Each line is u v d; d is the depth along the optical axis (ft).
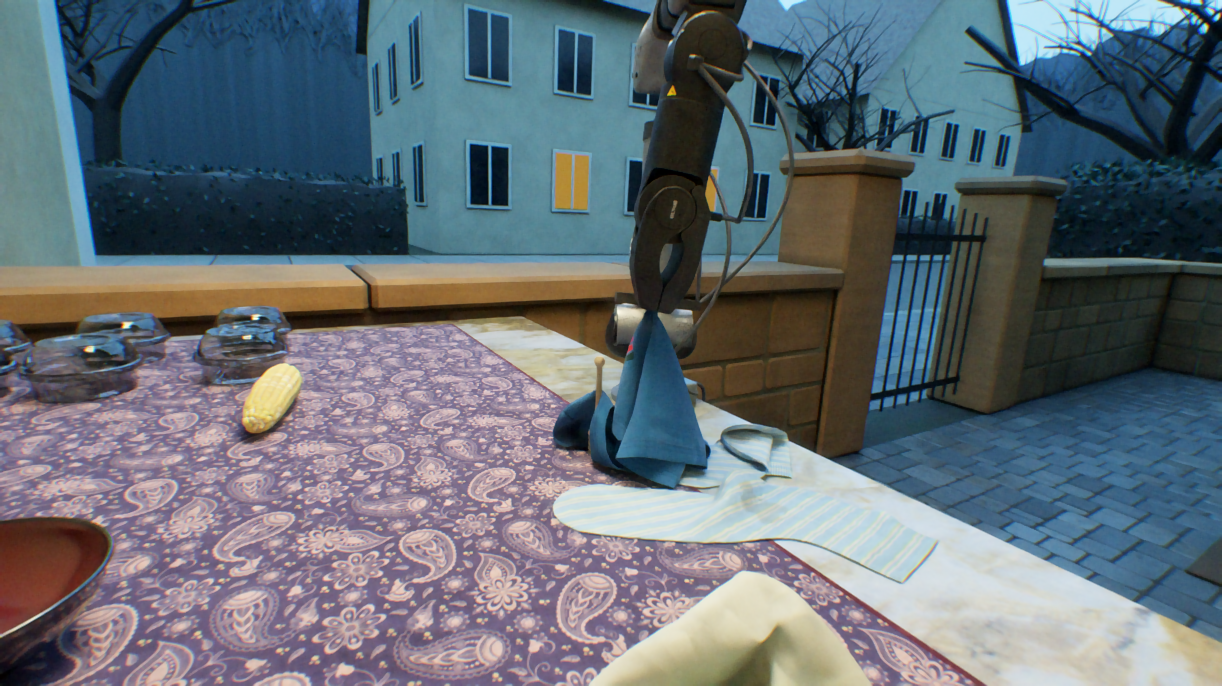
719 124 1.783
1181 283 13.448
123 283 3.490
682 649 0.950
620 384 1.915
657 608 1.251
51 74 6.969
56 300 3.273
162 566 1.316
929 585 1.381
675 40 1.681
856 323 7.351
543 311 5.051
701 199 1.741
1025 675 1.115
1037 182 8.892
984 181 9.494
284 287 3.858
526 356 3.345
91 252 7.915
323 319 4.132
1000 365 9.713
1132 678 1.120
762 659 0.984
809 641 0.891
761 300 6.455
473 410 2.411
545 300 4.905
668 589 1.317
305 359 3.059
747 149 1.726
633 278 1.868
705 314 2.406
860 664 1.119
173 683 1.004
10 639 0.886
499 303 4.701
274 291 3.831
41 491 1.616
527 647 1.123
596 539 1.504
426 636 1.140
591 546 1.472
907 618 1.262
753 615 0.951
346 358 3.114
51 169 6.678
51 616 0.939
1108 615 1.302
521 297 4.778
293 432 2.101
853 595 1.325
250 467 1.815
